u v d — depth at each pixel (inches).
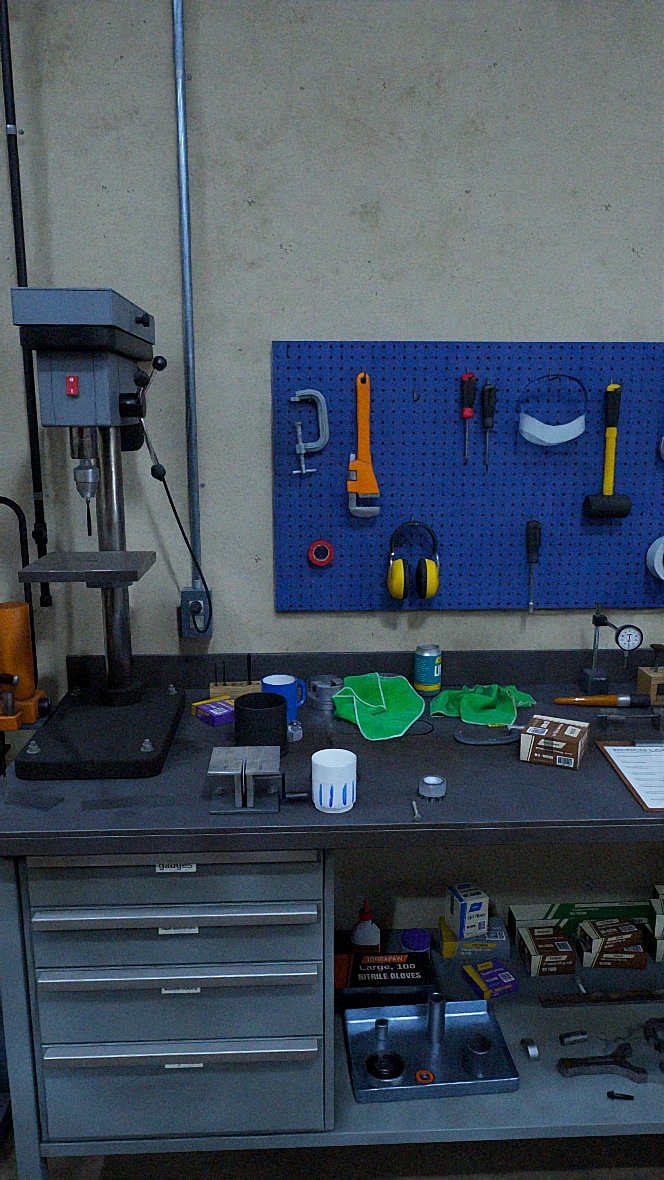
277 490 81.46
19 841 56.39
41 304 58.50
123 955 60.38
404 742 71.35
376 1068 70.10
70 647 84.78
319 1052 62.81
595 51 75.42
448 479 81.98
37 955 60.07
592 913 88.68
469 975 81.60
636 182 77.90
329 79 74.93
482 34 74.72
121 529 73.25
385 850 91.09
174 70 74.22
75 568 63.06
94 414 61.85
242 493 82.30
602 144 77.08
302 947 60.89
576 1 74.50
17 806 59.80
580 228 78.53
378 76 75.06
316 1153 73.43
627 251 79.15
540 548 83.84
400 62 74.90
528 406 80.84
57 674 85.31
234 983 60.11
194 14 73.37
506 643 86.76
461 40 74.75
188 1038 62.07
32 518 81.90
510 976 81.42
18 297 58.34
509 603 85.71
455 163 76.86
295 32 74.02
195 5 73.23
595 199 78.06
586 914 88.50
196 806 59.83
